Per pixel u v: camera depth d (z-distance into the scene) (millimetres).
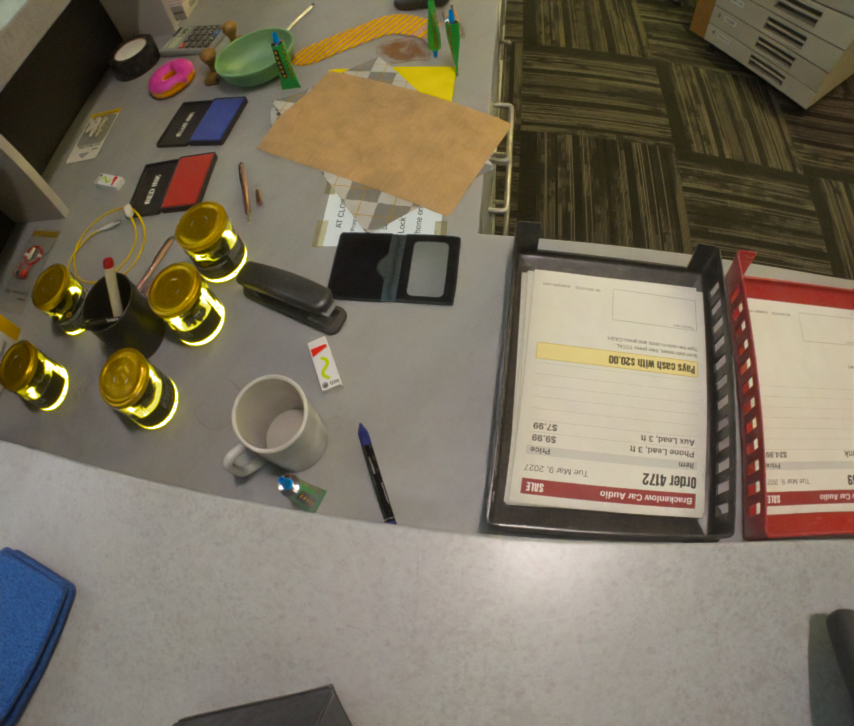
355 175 786
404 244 732
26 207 798
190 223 661
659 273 688
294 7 1019
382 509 591
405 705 278
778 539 532
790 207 1852
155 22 1009
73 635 298
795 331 639
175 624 302
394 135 809
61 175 881
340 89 866
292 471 620
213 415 659
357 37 937
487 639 291
